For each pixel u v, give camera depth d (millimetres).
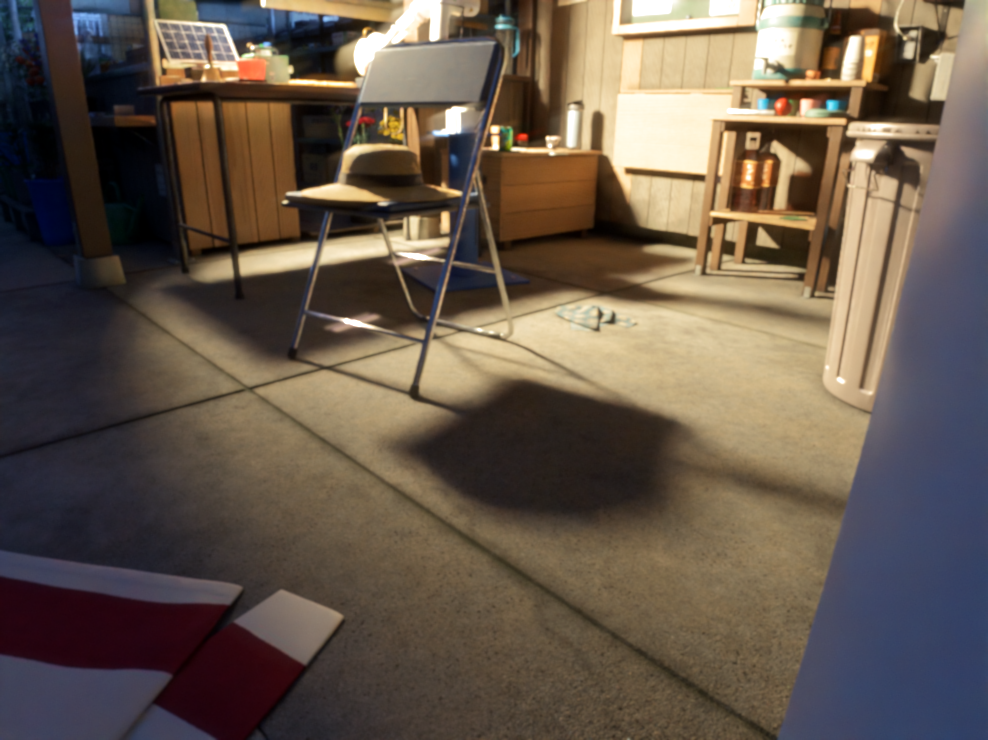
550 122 3662
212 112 2808
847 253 1461
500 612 840
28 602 808
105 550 931
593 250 3235
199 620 792
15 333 1857
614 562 941
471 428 1343
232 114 2871
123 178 3431
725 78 2877
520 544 978
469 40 1524
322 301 2237
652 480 1162
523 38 3596
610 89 3325
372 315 2090
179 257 2797
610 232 3711
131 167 3278
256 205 3076
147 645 747
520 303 2264
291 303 2207
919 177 1237
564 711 696
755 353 1825
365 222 3620
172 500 1062
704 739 663
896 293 1330
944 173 121
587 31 3332
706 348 1856
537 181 3165
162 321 1990
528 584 893
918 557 110
